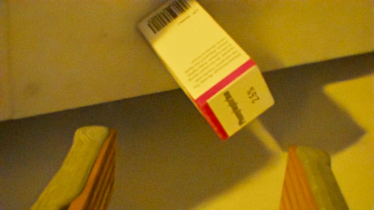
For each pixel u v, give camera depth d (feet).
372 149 1.343
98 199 0.559
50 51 1.005
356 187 1.234
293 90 1.483
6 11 0.923
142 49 1.098
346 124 1.403
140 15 1.048
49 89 1.054
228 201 1.148
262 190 1.186
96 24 1.015
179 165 1.208
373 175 1.272
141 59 1.112
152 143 1.248
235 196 1.162
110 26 1.032
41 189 1.102
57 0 0.951
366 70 1.611
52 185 0.529
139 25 1.046
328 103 1.461
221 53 0.932
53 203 0.496
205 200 1.142
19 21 0.942
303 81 1.522
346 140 1.355
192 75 0.931
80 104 1.111
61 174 0.545
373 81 1.572
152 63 1.131
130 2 1.020
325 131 1.370
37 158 1.164
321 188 0.554
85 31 1.014
